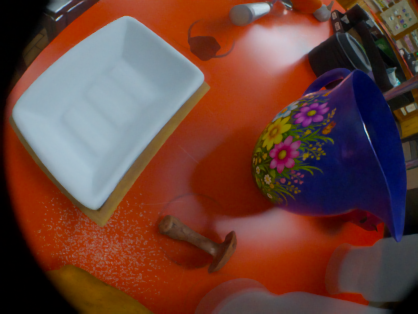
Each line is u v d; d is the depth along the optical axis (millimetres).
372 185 91
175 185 156
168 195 150
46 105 88
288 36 320
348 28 499
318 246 212
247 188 188
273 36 294
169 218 132
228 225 167
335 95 112
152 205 141
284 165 131
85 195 81
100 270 103
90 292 65
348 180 105
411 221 574
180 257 138
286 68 280
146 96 137
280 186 138
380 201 87
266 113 229
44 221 90
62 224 99
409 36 3339
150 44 128
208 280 142
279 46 291
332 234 231
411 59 2510
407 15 2838
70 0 161
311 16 433
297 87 278
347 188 107
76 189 79
